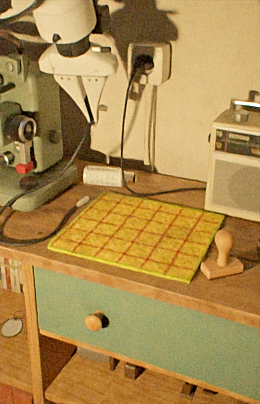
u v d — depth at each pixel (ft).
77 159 4.050
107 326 3.007
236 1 3.195
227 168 3.156
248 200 3.185
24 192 3.210
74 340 3.202
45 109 3.317
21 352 3.820
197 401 3.462
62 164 3.598
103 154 4.009
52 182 3.390
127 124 3.821
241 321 2.570
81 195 3.545
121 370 3.677
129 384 3.573
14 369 3.683
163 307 2.786
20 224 3.214
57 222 3.238
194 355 2.841
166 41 3.457
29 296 3.165
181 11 3.342
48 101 3.327
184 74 3.501
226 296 2.638
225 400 3.473
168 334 2.852
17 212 3.340
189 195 3.559
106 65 2.843
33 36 3.822
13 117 3.143
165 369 3.006
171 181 3.739
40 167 3.422
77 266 2.846
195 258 2.890
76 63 2.866
